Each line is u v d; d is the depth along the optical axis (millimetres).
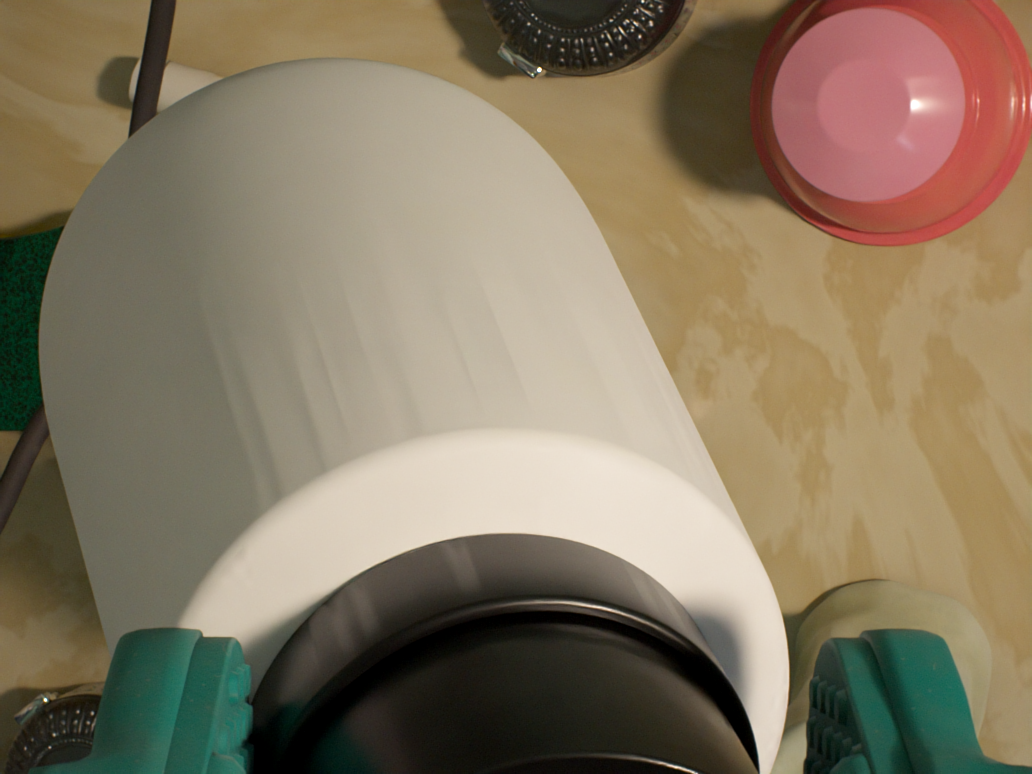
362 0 633
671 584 214
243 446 217
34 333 647
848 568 613
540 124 622
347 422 211
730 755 187
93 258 278
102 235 279
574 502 209
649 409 226
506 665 189
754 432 616
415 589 199
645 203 617
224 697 184
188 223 262
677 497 213
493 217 255
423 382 215
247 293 241
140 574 222
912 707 181
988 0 580
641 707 185
